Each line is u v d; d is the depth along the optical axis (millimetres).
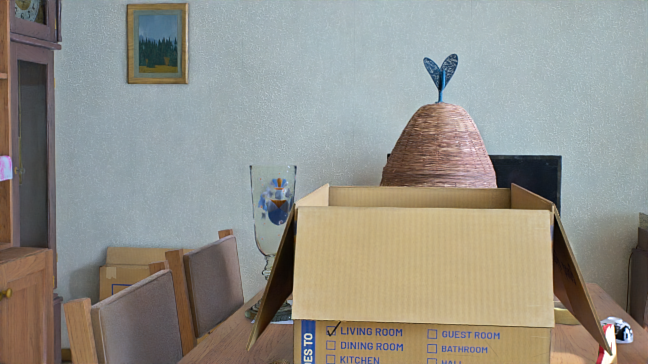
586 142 3711
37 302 3004
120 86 3999
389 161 1787
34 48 3477
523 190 1373
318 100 3868
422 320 1041
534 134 3740
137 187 4018
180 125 3969
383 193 1565
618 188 3704
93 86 4018
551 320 1028
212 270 1949
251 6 3886
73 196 4067
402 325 1128
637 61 3659
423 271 1073
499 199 1543
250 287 3969
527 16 3713
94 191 4050
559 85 3712
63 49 4028
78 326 1243
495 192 1543
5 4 3066
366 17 3814
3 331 2769
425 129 1736
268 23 3879
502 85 3747
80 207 4065
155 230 4019
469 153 1717
